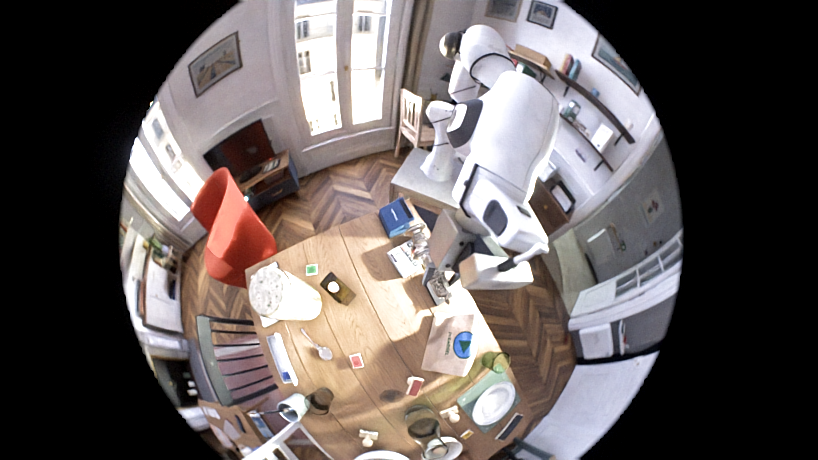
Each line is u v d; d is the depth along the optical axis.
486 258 0.128
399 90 1.351
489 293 1.293
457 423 0.290
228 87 0.370
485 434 0.243
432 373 0.397
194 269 0.883
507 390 0.335
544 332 1.105
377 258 0.565
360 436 0.237
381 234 0.610
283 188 1.307
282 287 0.267
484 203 0.136
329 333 0.426
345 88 1.101
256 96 0.651
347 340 0.425
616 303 0.504
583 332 0.822
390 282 0.531
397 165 1.925
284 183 1.272
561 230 1.134
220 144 0.617
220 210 0.488
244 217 0.721
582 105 0.406
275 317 0.250
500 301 1.262
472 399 0.340
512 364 0.965
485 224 0.134
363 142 1.800
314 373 0.350
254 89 0.583
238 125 0.731
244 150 0.835
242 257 0.720
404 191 0.795
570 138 0.697
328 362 0.379
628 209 0.662
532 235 0.104
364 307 0.482
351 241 0.583
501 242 0.113
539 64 0.414
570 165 0.812
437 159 0.718
